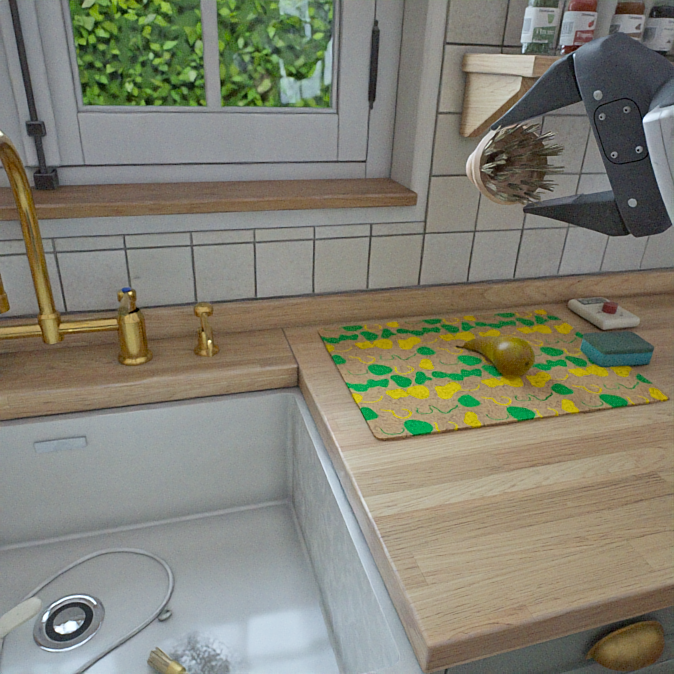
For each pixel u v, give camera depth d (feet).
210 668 2.346
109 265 2.942
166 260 3.013
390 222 3.304
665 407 2.683
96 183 3.086
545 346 3.188
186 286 3.107
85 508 2.905
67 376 2.745
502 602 1.687
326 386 2.748
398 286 3.476
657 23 2.695
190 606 2.609
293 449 3.060
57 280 2.904
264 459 3.083
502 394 2.716
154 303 3.099
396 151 3.419
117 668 2.332
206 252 3.054
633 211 1.240
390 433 2.406
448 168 3.220
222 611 2.592
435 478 2.177
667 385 2.869
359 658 2.108
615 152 1.191
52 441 2.679
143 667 2.341
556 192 3.484
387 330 3.301
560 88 1.242
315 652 2.429
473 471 2.221
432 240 3.401
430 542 1.888
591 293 3.835
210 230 3.034
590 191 3.551
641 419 2.586
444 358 3.020
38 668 2.318
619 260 3.864
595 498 2.105
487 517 2.000
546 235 3.606
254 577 2.767
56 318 2.695
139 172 3.121
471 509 2.033
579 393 2.749
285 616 2.581
